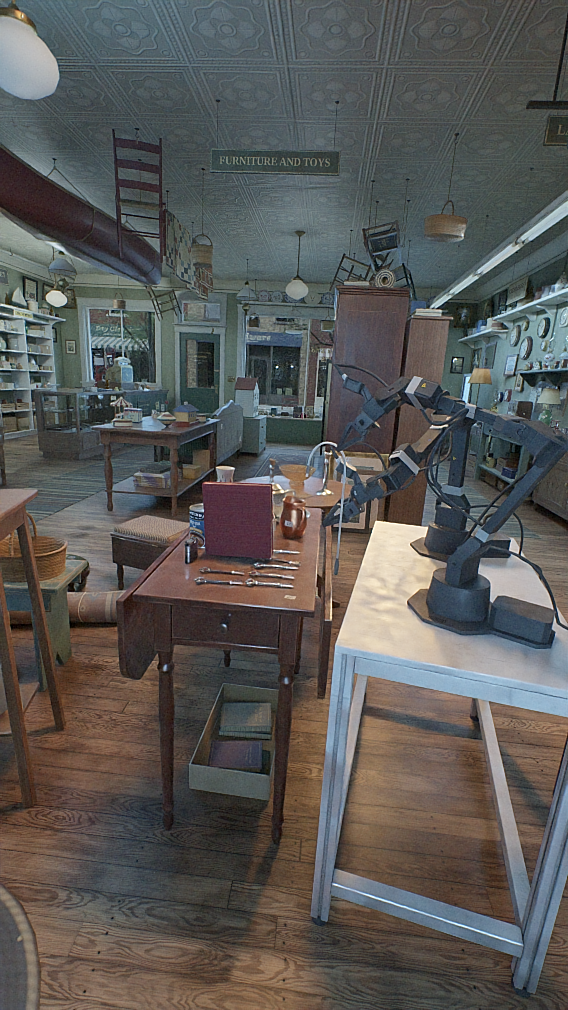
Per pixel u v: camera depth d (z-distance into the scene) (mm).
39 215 3940
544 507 5261
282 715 1152
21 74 1868
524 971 960
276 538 1492
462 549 982
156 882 1158
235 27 2573
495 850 1287
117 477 5538
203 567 1217
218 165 3353
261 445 7845
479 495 5664
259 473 6246
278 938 1056
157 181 4685
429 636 948
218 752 1513
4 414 8338
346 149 3835
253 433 7488
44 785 1409
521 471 5171
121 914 1086
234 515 1277
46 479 5261
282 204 5107
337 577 3041
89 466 6079
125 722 1680
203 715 1736
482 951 1054
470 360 9243
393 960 1028
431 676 862
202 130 3666
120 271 5678
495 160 3881
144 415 8546
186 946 1032
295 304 9036
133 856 1217
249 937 1055
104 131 3767
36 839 1247
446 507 1423
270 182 4557
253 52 2761
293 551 1365
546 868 890
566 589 3056
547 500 4780
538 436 839
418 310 3756
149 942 1036
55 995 940
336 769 965
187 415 4345
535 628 930
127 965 994
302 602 1068
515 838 1175
